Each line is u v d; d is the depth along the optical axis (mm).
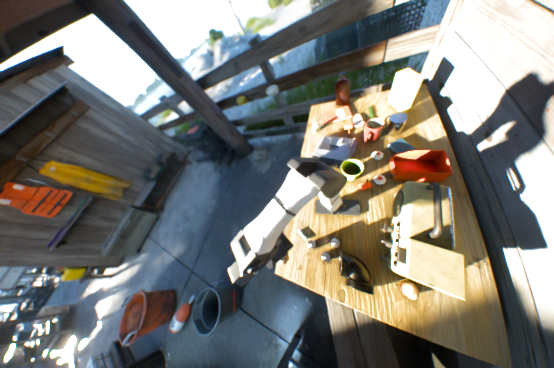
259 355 994
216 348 1135
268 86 1366
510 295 319
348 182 639
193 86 1386
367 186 569
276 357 949
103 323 1867
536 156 288
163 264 1924
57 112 1742
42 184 1667
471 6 451
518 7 301
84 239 2014
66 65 1771
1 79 1329
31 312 3032
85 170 1973
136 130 2536
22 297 3051
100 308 2061
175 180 3069
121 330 1251
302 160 263
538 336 246
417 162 548
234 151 2416
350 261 436
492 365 330
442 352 523
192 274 1625
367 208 553
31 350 2009
